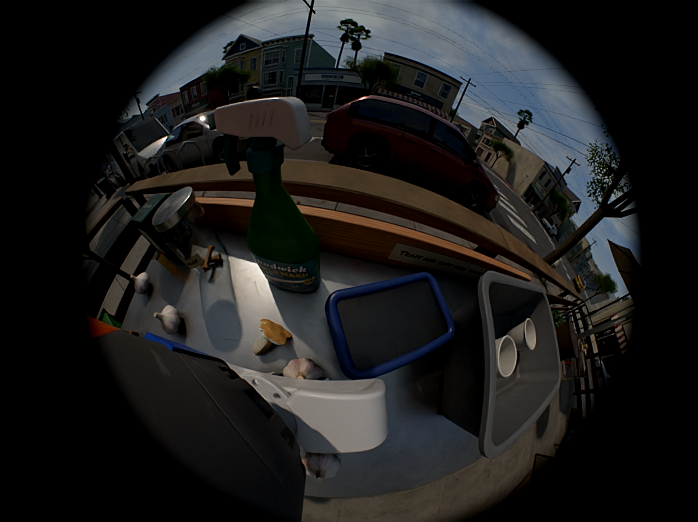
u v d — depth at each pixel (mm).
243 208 229
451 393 167
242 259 264
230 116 51
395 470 94
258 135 70
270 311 230
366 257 317
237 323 200
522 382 174
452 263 299
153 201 111
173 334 129
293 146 82
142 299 113
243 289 235
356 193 296
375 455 116
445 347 238
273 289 252
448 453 109
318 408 65
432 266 316
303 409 63
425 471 86
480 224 360
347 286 286
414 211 313
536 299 239
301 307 248
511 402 121
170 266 175
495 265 285
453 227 328
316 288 272
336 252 314
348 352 172
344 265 308
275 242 156
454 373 184
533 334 197
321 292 270
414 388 201
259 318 218
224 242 272
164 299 150
